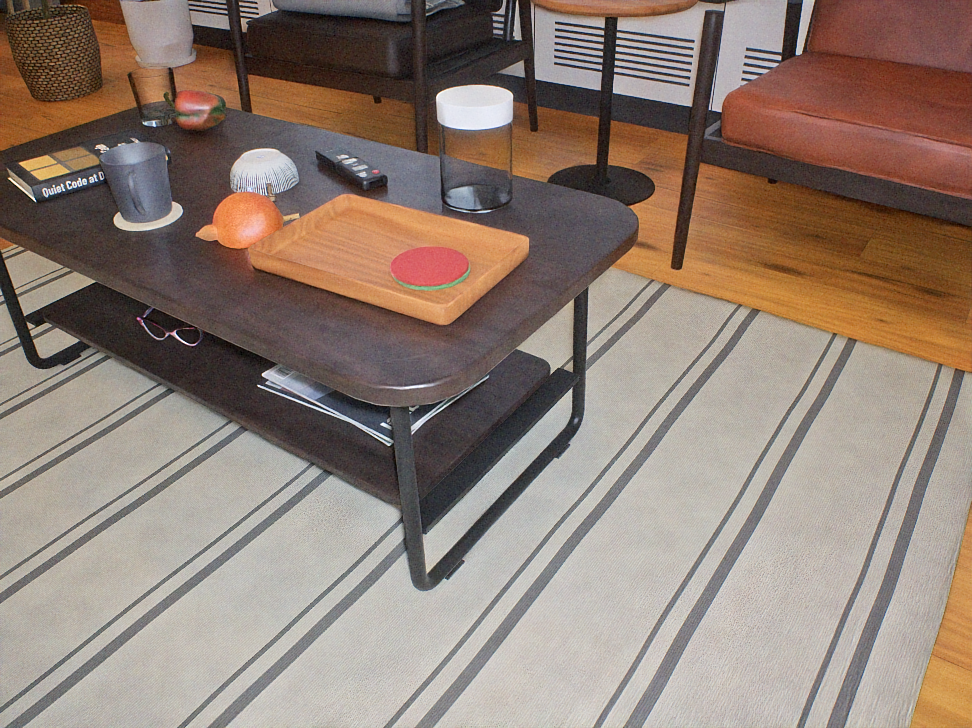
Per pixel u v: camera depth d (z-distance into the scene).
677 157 2.414
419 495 1.045
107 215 1.151
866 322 1.637
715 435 1.344
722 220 2.046
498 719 0.929
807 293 1.737
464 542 1.125
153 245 1.066
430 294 0.934
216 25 3.558
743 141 1.593
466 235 1.050
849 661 0.979
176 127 1.471
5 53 3.723
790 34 1.944
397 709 0.942
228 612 1.059
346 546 1.154
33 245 1.100
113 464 1.304
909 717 0.913
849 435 1.337
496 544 1.153
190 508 1.220
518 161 2.401
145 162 1.064
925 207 1.467
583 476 1.267
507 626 1.037
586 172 2.291
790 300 1.713
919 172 1.412
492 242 1.034
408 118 2.752
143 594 1.085
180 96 1.398
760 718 0.923
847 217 2.055
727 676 0.970
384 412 1.161
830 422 1.366
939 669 0.974
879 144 1.433
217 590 1.090
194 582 1.101
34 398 1.455
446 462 1.091
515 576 1.105
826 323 1.636
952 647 0.999
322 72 2.180
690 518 1.189
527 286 0.958
